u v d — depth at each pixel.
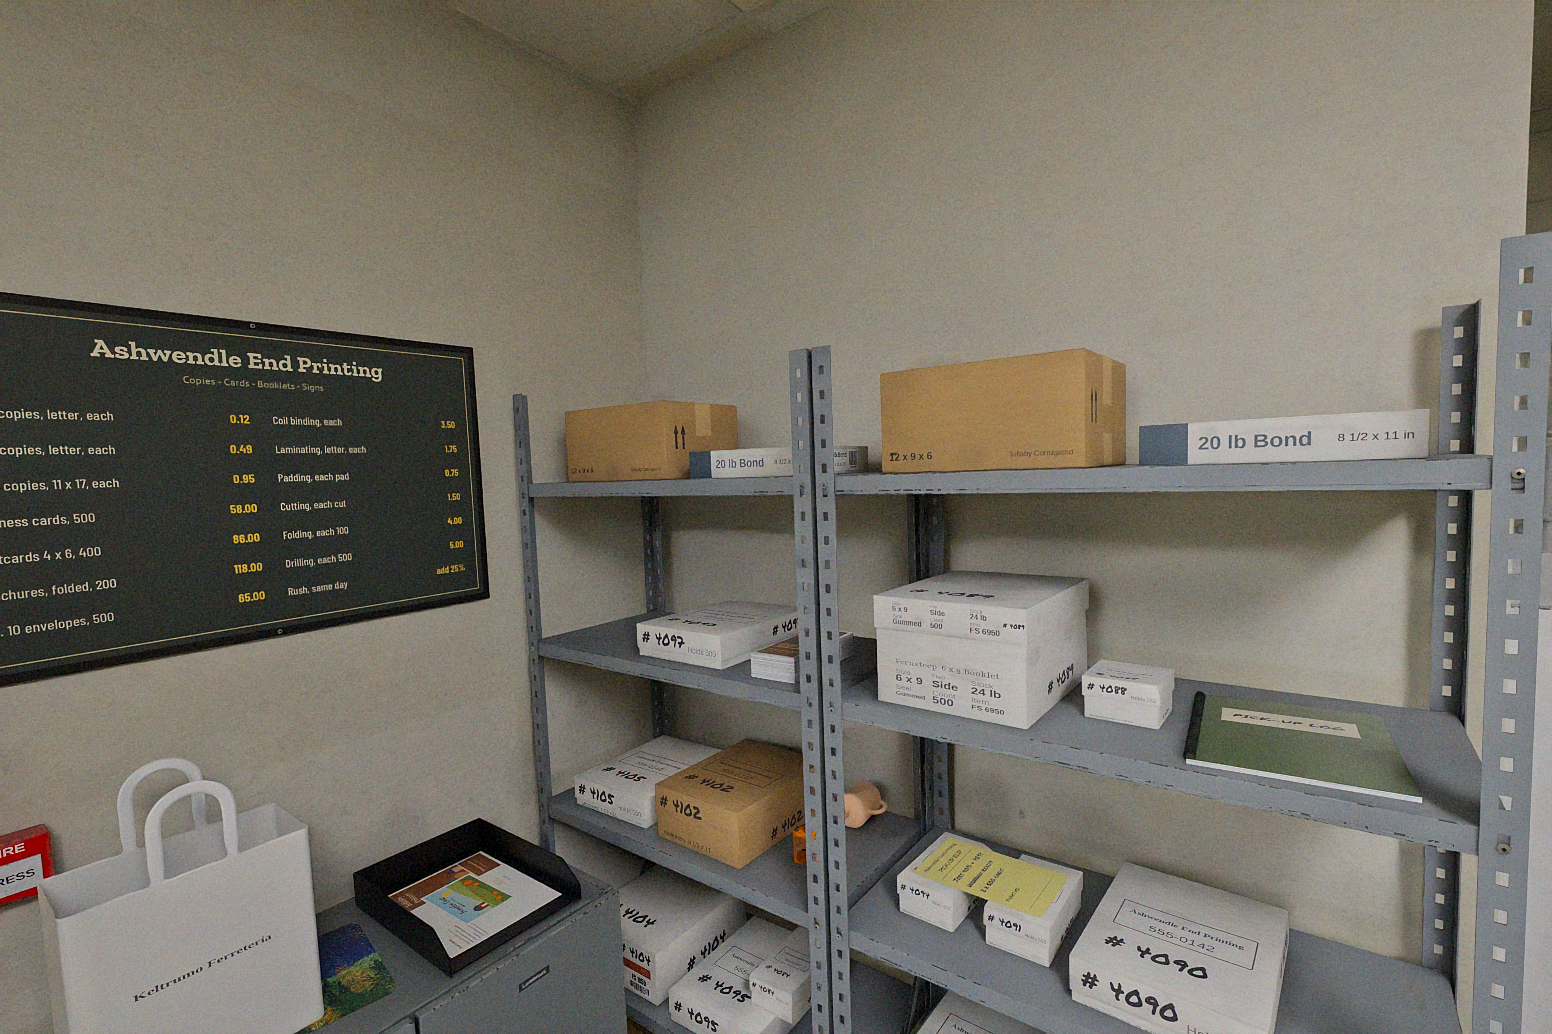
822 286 1.614
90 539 1.075
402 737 1.461
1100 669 1.059
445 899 1.348
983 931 1.152
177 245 1.162
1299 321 1.105
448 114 1.517
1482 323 0.985
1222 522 1.188
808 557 1.152
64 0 1.054
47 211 1.043
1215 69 1.143
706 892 1.737
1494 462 0.671
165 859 1.034
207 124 1.191
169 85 1.151
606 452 1.552
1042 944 1.065
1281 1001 0.983
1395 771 0.814
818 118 1.585
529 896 1.350
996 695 1.019
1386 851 1.094
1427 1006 0.965
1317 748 0.884
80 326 1.063
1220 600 1.198
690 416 1.507
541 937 1.245
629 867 1.952
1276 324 1.122
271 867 1.016
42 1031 1.052
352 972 1.168
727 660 1.365
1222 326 1.165
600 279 1.843
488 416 1.601
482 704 1.600
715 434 1.572
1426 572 1.040
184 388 1.161
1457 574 0.986
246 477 1.230
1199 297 1.181
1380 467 0.723
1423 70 0.999
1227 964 0.967
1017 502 1.389
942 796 1.538
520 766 1.679
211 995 0.963
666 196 1.877
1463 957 1.050
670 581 1.986
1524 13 0.938
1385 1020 0.944
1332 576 1.106
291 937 1.038
